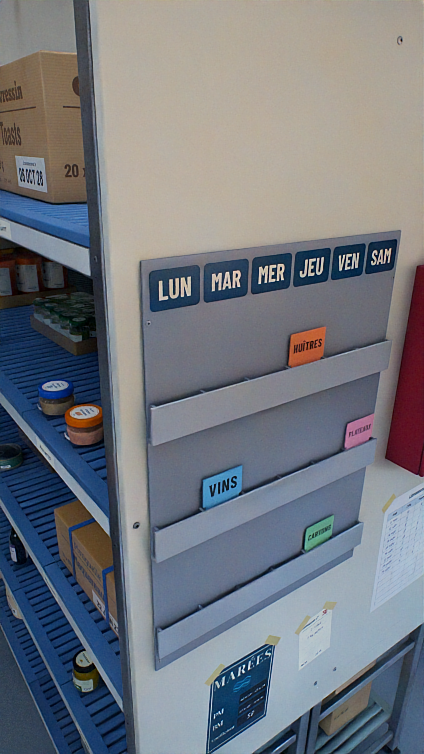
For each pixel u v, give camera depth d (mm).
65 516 1117
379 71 690
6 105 990
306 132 655
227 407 706
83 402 1063
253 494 797
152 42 512
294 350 755
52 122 846
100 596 1022
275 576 903
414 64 722
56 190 884
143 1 495
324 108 658
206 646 886
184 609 813
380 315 854
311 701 1182
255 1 559
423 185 817
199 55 543
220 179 606
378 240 791
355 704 1628
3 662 1994
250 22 564
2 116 1025
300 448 848
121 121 520
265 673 1025
